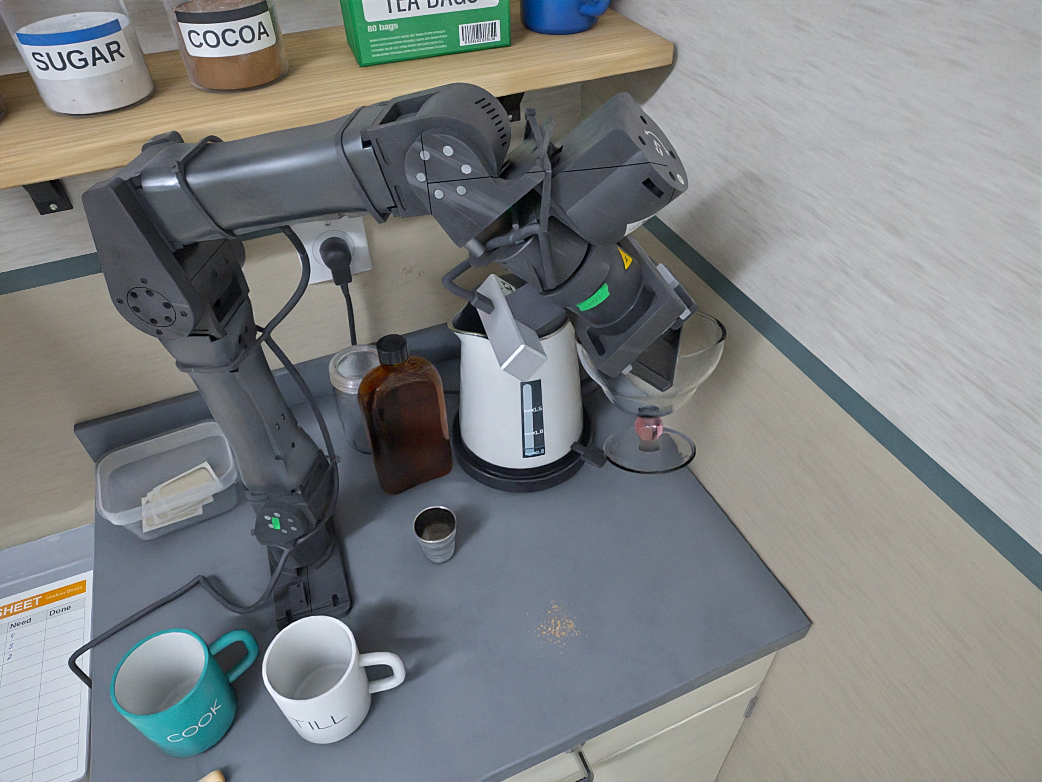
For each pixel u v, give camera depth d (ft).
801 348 2.040
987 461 1.570
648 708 2.238
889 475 1.862
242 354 1.875
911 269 1.609
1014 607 1.616
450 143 1.282
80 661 2.858
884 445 1.847
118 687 1.973
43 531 3.133
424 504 2.766
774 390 2.218
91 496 3.117
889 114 1.545
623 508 2.732
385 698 2.218
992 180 1.374
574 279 1.519
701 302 2.460
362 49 1.993
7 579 3.118
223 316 1.784
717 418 2.585
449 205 1.371
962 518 1.680
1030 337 1.395
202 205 1.502
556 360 2.495
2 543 3.086
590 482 2.829
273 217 1.502
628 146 1.272
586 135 1.352
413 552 2.607
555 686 2.234
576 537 2.640
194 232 1.553
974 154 1.393
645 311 1.632
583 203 1.356
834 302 1.865
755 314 2.195
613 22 2.276
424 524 2.558
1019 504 1.526
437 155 1.303
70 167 1.688
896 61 1.492
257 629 2.397
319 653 2.213
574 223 1.381
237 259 1.820
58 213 2.346
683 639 2.339
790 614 2.396
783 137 1.862
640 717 2.471
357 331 3.130
